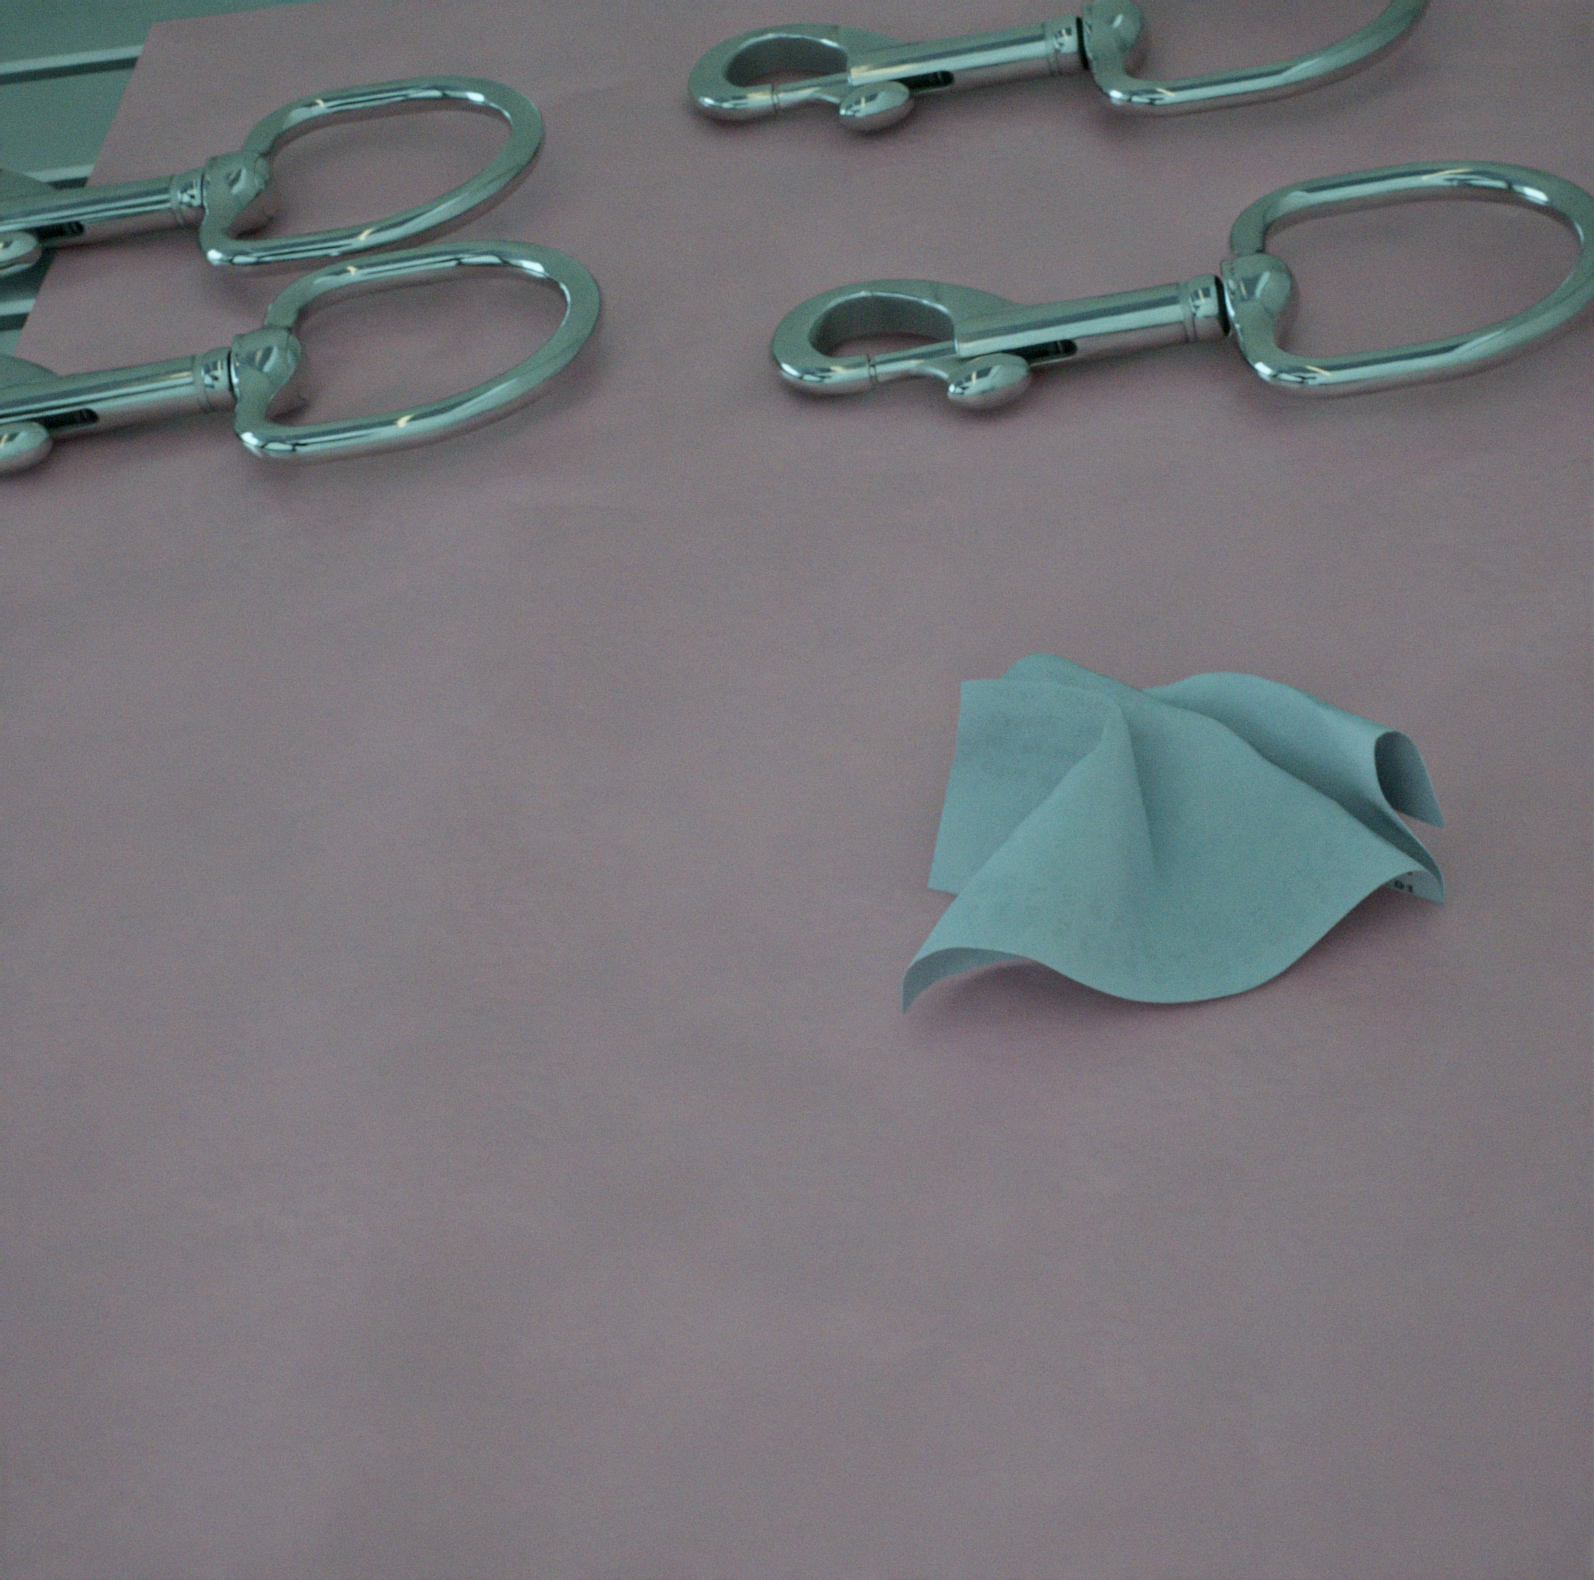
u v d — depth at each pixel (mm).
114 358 696
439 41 786
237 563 632
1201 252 667
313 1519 450
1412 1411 441
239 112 773
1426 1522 427
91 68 811
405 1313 477
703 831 552
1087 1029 503
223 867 563
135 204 725
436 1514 449
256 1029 530
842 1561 436
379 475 647
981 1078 499
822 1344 464
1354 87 708
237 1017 533
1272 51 725
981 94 729
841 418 640
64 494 659
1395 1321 452
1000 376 627
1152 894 518
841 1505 442
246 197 718
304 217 730
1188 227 674
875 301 655
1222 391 628
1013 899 501
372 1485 454
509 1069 514
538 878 547
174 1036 532
